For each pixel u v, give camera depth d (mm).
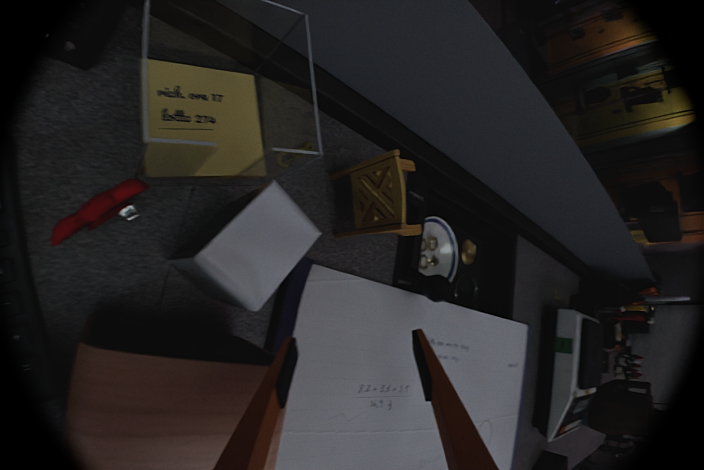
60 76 179
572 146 327
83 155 188
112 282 194
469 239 562
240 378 143
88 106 191
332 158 316
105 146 197
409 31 232
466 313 429
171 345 158
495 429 460
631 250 600
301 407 264
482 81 267
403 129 350
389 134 335
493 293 548
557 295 675
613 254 647
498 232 581
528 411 551
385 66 272
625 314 701
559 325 572
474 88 278
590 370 551
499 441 467
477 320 445
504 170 407
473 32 221
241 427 95
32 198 168
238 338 230
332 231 309
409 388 348
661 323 1097
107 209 155
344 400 293
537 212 515
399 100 314
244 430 94
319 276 287
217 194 243
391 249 358
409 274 361
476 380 434
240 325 246
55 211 177
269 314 261
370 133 334
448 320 402
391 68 274
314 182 300
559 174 387
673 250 1773
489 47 231
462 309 424
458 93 288
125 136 205
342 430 288
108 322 177
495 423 461
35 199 169
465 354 420
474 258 564
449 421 92
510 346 503
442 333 392
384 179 255
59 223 149
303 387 268
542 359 602
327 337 287
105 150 197
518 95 274
